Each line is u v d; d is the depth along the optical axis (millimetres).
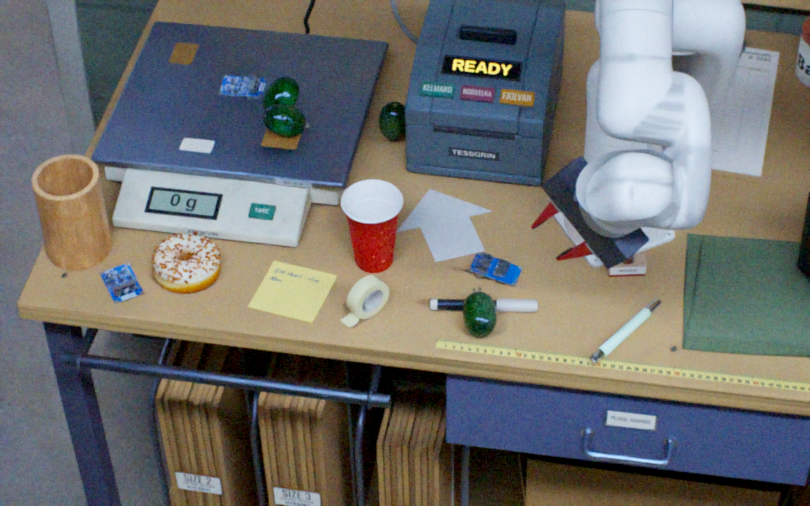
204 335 2273
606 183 1869
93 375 3411
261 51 2571
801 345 2195
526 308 2258
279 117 2393
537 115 2350
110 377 3407
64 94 3062
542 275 2316
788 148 2487
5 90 4049
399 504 2633
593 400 2253
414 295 2295
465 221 2389
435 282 2311
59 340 2400
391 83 2606
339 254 2351
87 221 2287
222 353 2592
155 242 2375
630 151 1891
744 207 2401
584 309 2270
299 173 2378
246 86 2502
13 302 3557
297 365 2518
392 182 2451
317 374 2509
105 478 2616
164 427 2575
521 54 2395
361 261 2311
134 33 2949
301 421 2473
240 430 2692
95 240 2317
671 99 1879
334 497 2650
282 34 2599
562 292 2293
